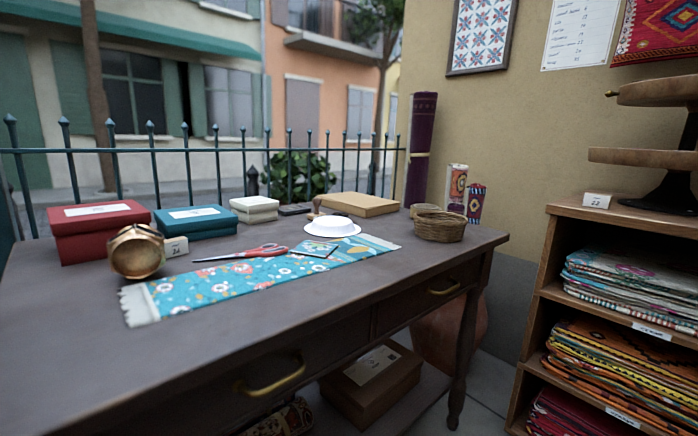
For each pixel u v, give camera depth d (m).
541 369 1.012
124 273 0.581
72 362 0.385
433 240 0.883
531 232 1.392
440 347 1.376
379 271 0.675
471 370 1.503
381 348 1.188
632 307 0.827
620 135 1.128
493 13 1.377
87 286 0.570
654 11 0.965
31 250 0.727
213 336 0.443
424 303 0.810
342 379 1.031
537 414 1.042
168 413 0.417
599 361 0.897
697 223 0.725
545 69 1.268
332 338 0.602
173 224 0.779
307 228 0.964
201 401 0.446
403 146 1.846
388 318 0.715
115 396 0.338
